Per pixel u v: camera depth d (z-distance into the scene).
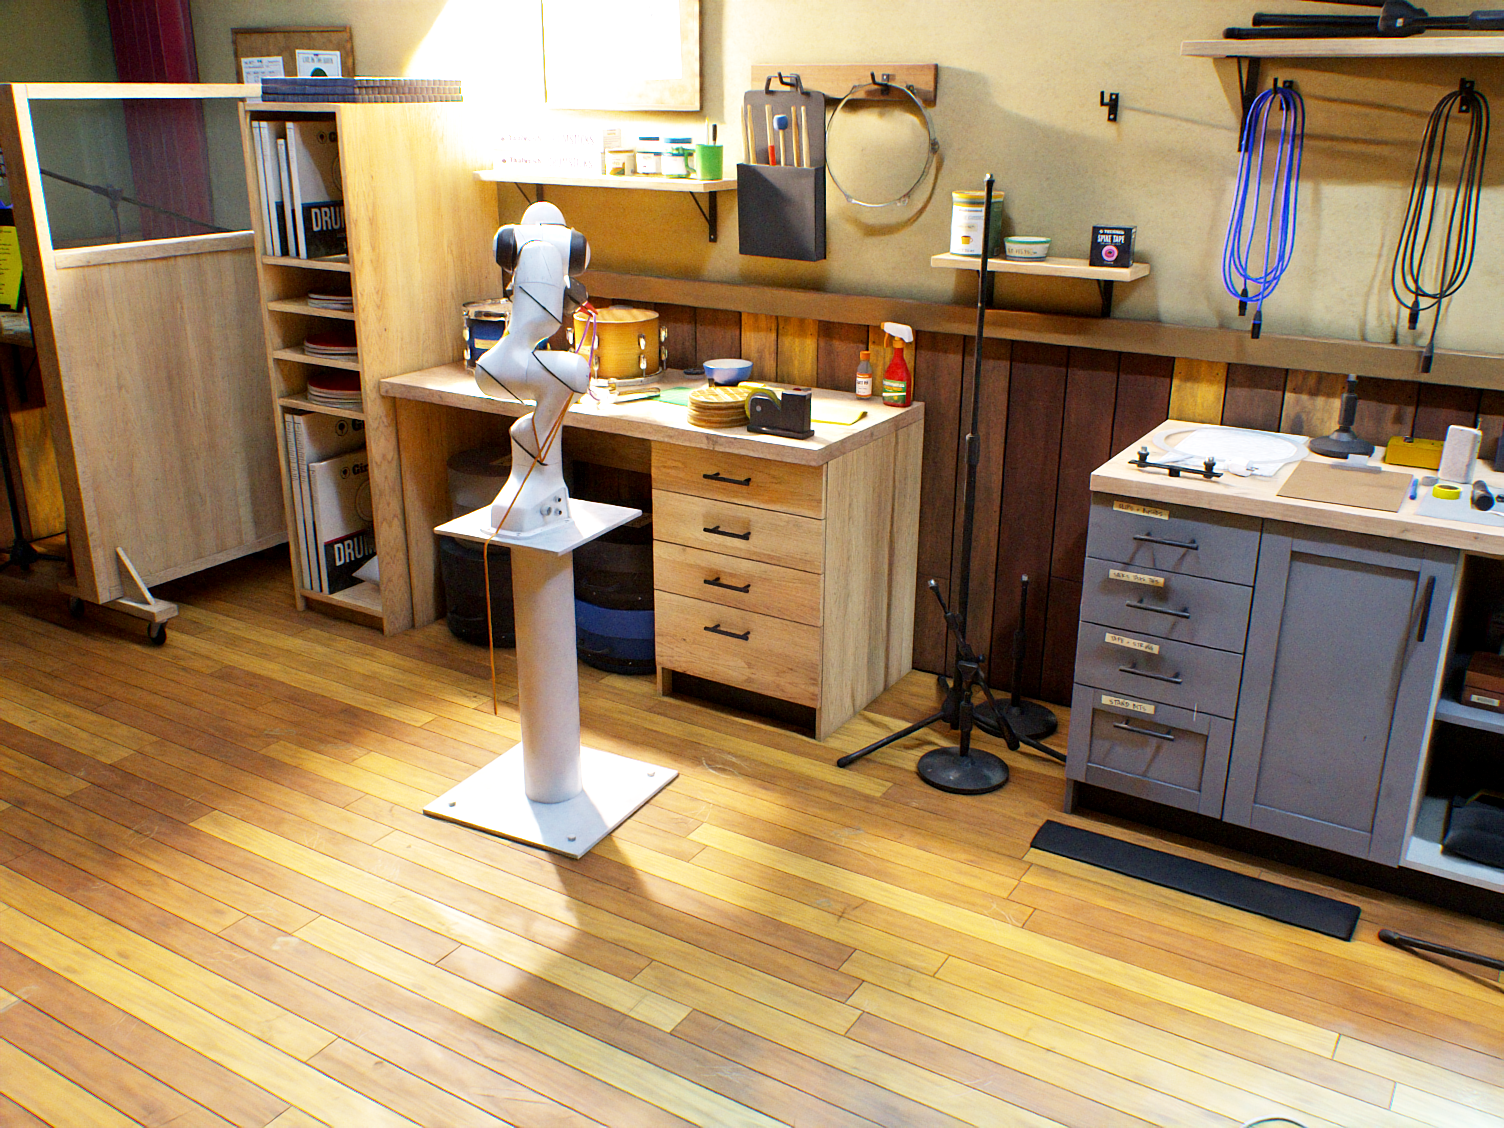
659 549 3.686
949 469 3.804
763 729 3.674
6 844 3.101
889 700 3.851
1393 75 2.959
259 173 4.009
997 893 2.933
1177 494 2.856
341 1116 2.290
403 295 4.062
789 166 3.683
